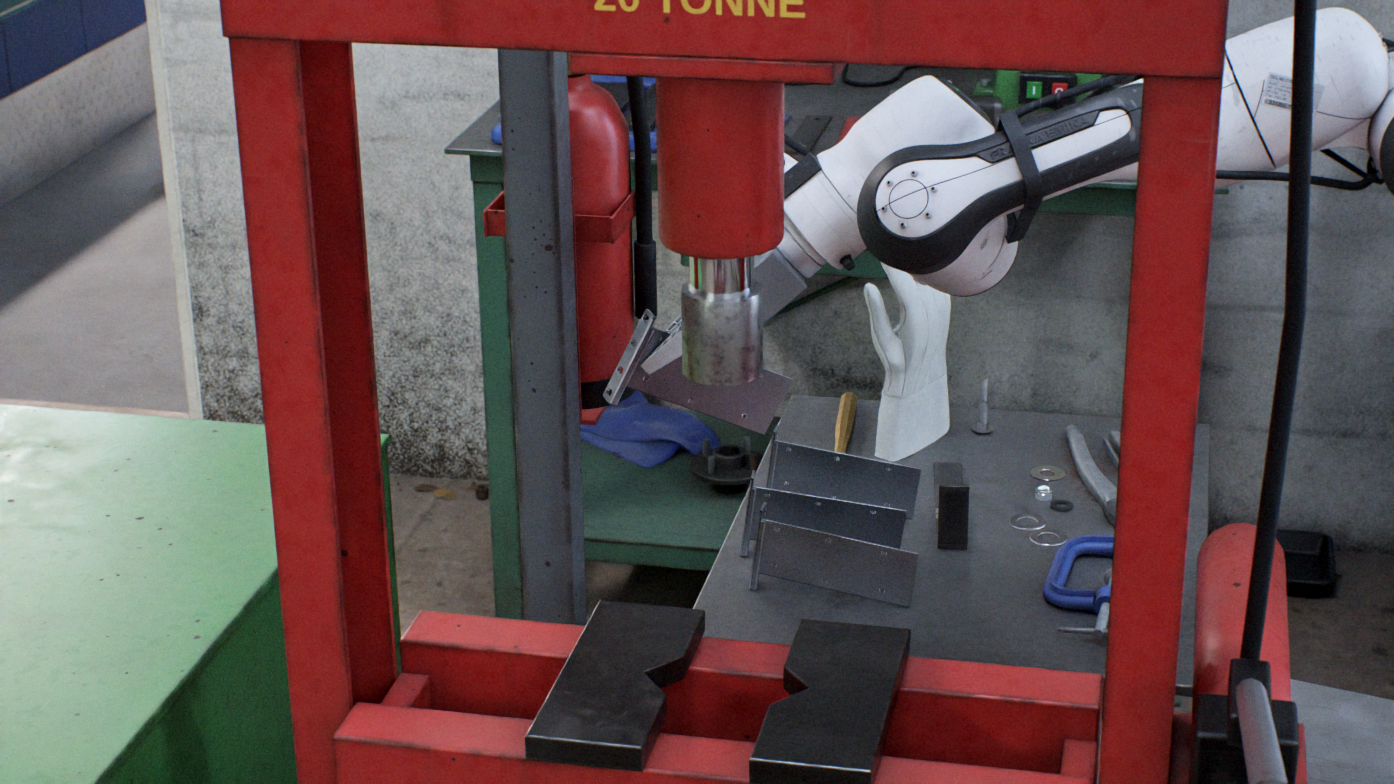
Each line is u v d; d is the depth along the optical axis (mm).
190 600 2007
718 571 2248
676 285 4160
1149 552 1593
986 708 1787
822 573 2183
